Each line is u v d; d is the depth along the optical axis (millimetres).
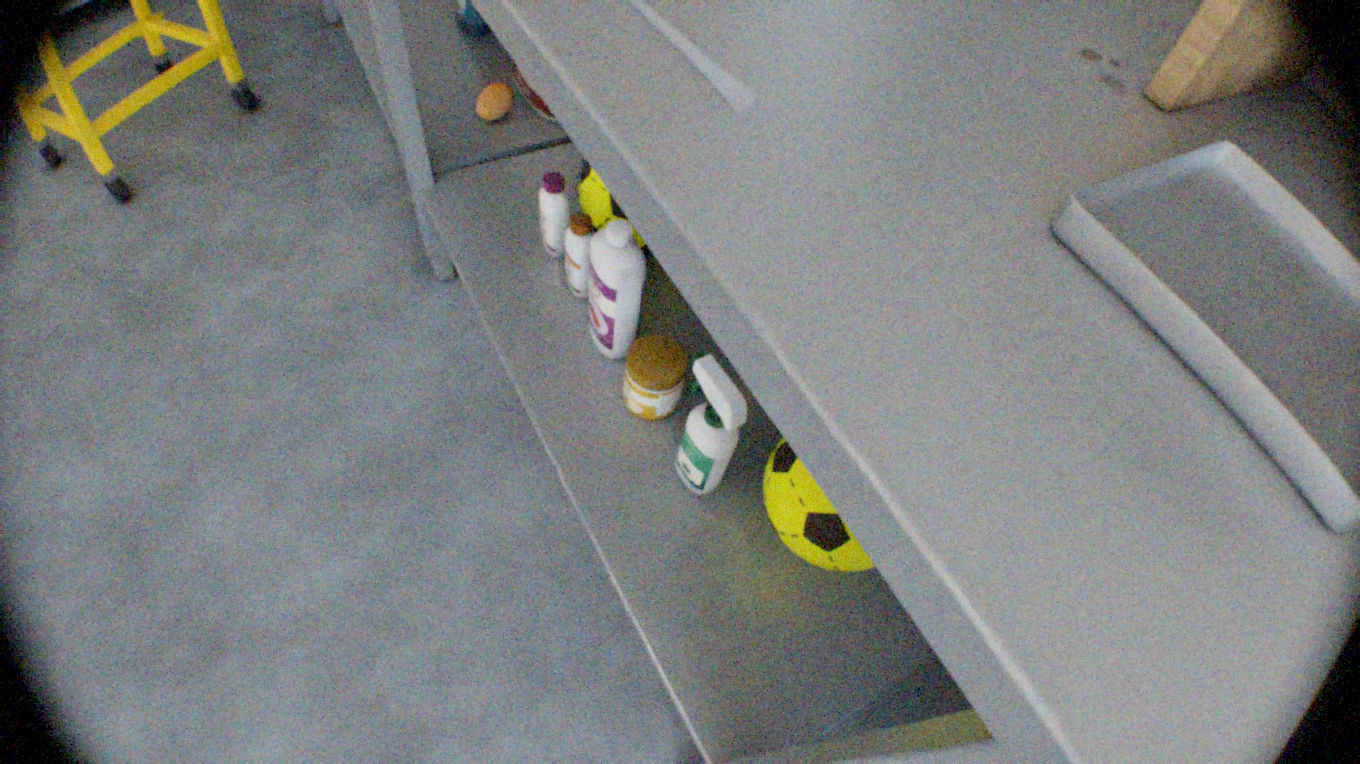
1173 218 264
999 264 231
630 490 858
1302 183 322
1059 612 157
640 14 302
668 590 789
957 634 163
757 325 200
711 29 302
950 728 252
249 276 1281
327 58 1762
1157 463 189
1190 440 196
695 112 259
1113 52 370
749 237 221
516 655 949
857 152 259
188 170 1437
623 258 818
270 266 1303
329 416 1128
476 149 1217
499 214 1123
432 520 1049
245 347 1184
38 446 1002
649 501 853
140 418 1068
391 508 1050
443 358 1231
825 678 753
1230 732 142
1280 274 256
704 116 258
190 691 843
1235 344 223
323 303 1267
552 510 1087
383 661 915
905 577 175
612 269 817
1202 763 137
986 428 187
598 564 1045
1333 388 219
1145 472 186
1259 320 234
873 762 288
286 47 1777
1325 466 178
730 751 694
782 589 809
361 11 1474
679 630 764
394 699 888
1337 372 225
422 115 1259
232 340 1188
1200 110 346
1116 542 171
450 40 1434
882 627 797
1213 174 296
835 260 220
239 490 1026
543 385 934
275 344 1197
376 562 996
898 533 171
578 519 1084
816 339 198
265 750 819
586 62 271
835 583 822
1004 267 230
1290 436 187
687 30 299
